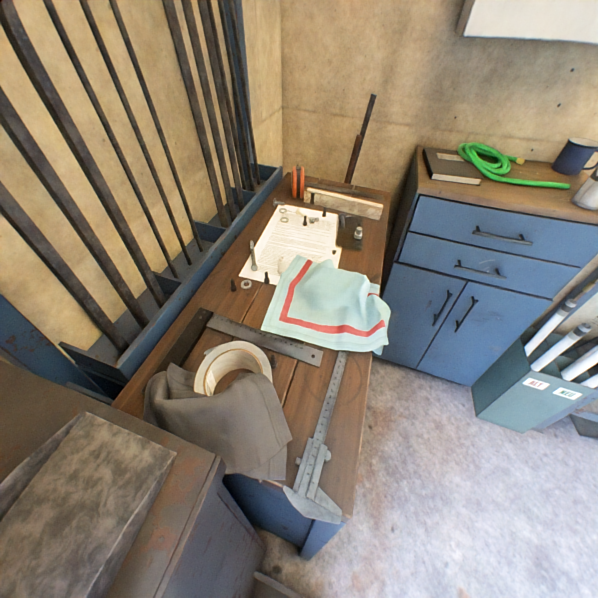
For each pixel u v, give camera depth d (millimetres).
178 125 598
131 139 495
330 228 680
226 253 602
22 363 368
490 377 1237
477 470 1142
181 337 435
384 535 990
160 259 631
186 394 332
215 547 343
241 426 306
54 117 301
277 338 451
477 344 1133
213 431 317
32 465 220
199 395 331
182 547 204
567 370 974
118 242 512
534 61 839
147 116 517
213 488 240
